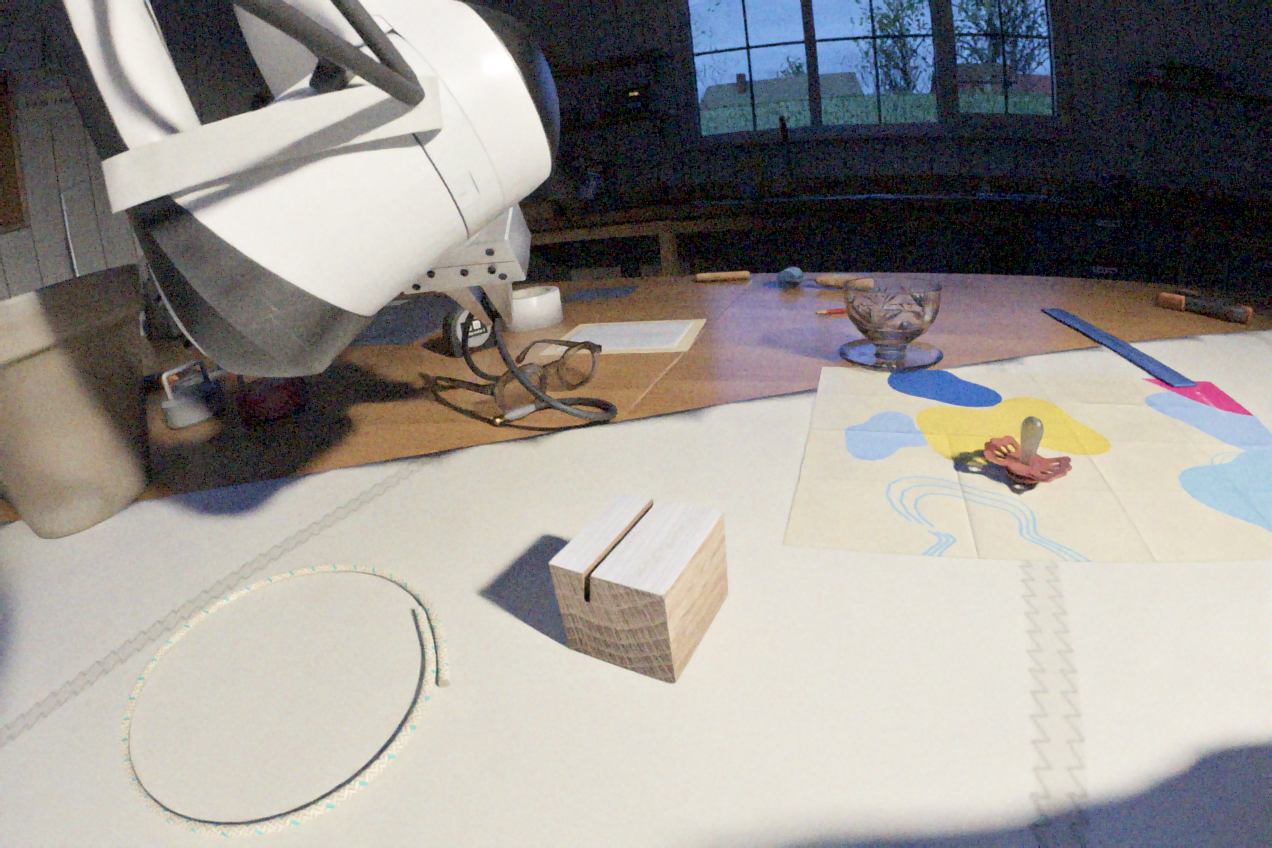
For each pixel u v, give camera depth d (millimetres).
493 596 274
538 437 459
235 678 214
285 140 147
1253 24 1467
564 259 3193
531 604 267
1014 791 141
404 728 189
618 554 220
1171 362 463
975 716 173
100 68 110
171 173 134
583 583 213
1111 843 110
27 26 999
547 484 383
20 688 175
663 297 961
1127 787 126
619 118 2664
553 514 346
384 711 203
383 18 167
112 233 1560
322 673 222
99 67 109
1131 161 2039
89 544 325
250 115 139
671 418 469
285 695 207
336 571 297
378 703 207
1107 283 836
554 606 265
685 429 446
